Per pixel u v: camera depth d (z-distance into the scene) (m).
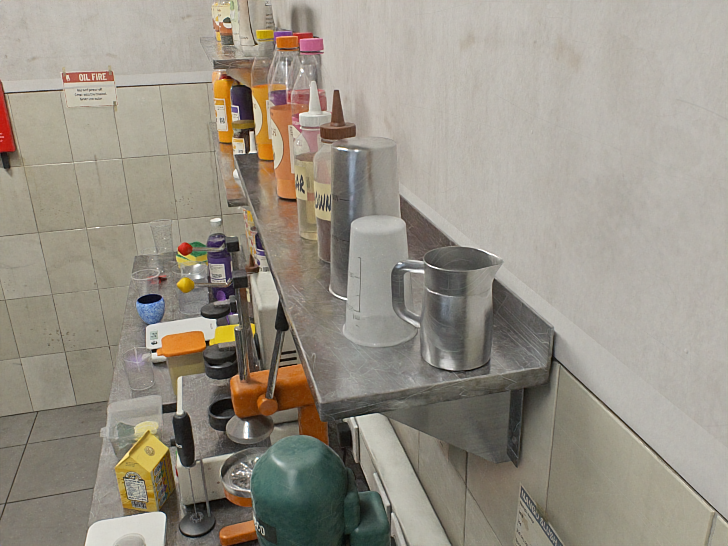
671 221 0.443
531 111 0.610
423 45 0.866
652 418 0.487
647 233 0.469
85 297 3.113
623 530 0.543
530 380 0.614
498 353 0.637
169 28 2.787
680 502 0.468
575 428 0.600
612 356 0.529
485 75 0.695
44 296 3.065
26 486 2.748
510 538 0.777
